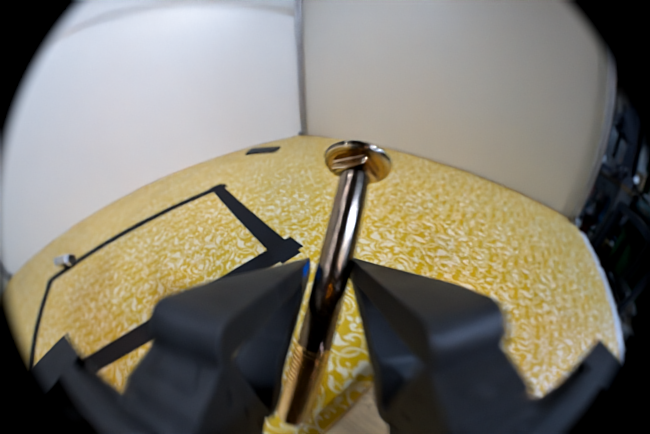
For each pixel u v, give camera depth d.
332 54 0.564
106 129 0.292
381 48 0.440
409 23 0.333
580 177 0.185
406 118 0.519
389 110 0.546
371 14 0.380
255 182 0.394
